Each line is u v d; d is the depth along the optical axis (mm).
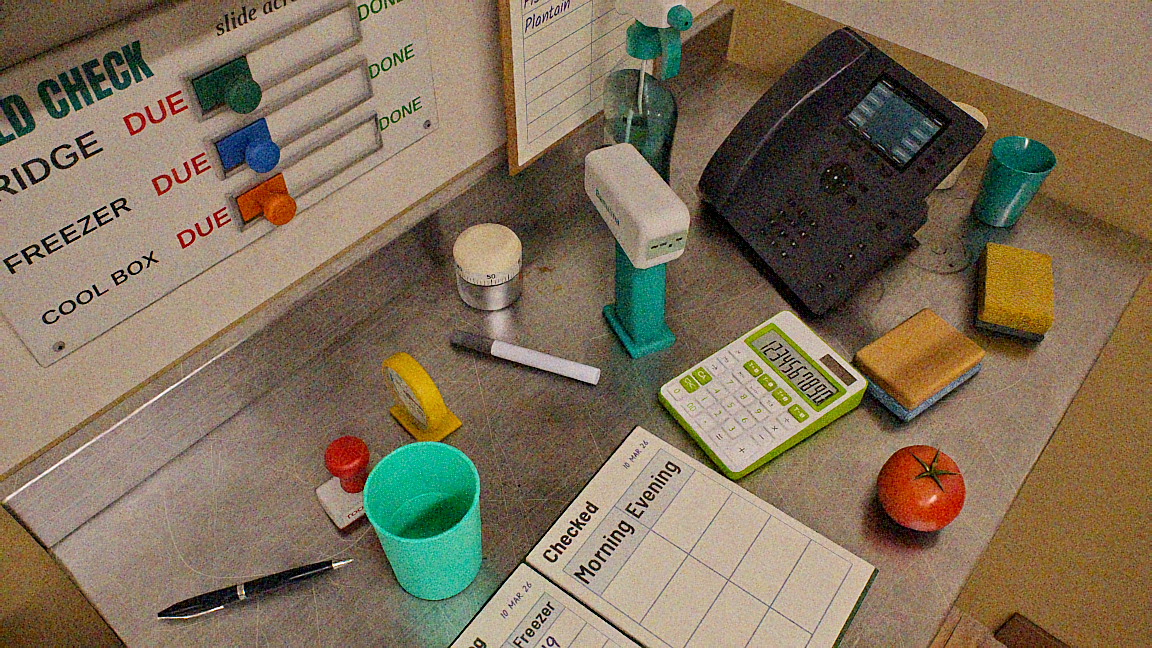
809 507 664
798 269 806
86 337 580
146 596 611
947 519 624
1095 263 847
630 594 606
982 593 1439
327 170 672
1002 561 1362
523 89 765
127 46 502
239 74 564
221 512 656
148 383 656
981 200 874
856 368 740
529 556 625
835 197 799
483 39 753
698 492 661
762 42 1101
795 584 612
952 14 922
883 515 660
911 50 976
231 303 681
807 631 590
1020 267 799
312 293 715
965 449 701
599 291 815
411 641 592
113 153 529
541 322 788
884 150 781
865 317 796
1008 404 731
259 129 598
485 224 788
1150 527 1136
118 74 506
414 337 775
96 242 550
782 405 704
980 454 698
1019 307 765
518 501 665
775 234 830
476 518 569
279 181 635
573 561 622
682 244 677
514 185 864
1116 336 1011
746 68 1074
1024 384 746
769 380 717
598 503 654
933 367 721
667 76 732
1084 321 796
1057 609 1342
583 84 834
